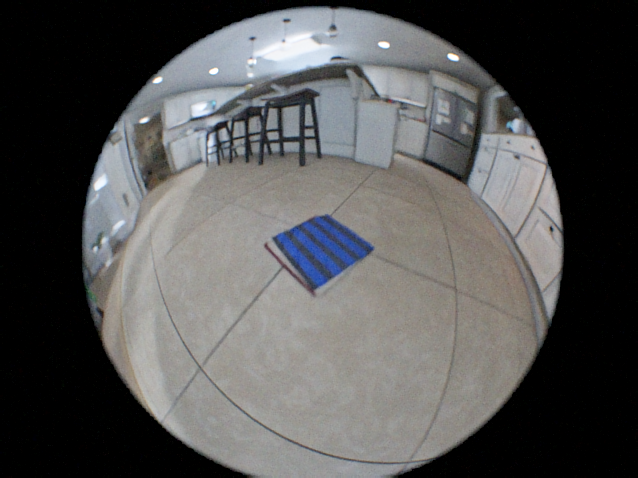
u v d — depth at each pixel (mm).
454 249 403
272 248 378
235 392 131
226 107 1071
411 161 1861
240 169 1029
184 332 185
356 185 709
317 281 313
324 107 969
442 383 127
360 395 149
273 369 181
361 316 262
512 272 293
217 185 786
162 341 144
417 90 1285
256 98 1051
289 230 429
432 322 235
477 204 943
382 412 116
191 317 217
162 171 2633
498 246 441
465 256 378
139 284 220
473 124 895
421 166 1692
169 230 442
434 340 204
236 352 191
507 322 152
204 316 228
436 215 569
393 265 353
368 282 318
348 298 291
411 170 1247
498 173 476
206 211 536
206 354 170
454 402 79
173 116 1096
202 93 1293
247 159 1190
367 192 655
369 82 678
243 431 71
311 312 268
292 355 205
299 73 580
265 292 292
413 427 72
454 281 309
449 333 205
